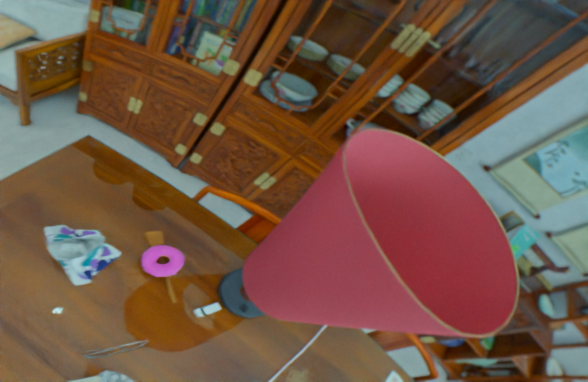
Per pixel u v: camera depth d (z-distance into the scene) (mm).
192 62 1353
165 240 872
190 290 800
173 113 1668
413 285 404
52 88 2004
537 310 591
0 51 2020
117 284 811
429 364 639
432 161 349
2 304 787
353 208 280
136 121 1930
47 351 728
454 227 348
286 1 831
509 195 716
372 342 692
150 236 864
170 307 778
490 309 233
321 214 348
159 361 711
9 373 701
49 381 692
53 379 694
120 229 890
